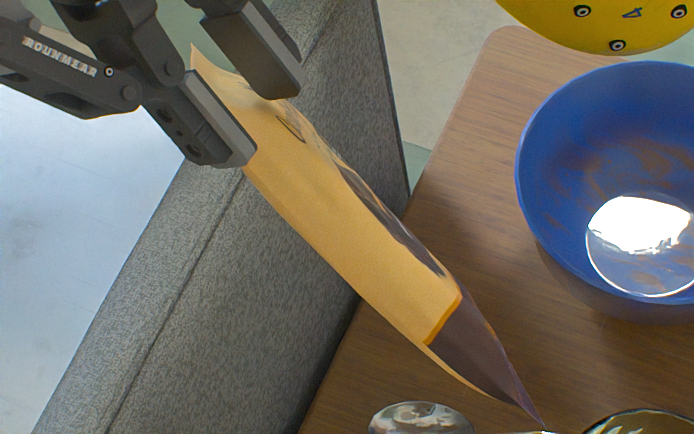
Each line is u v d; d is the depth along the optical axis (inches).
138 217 39.69
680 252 39.40
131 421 31.00
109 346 31.17
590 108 39.41
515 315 38.86
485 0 81.80
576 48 30.32
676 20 29.47
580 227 39.72
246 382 34.82
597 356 38.27
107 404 30.65
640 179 40.28
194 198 32.79
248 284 33.74
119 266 39.01
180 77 22.92
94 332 31.45
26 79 21.93
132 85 22.43
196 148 23.69
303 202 24.41
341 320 39.37
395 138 40.22
